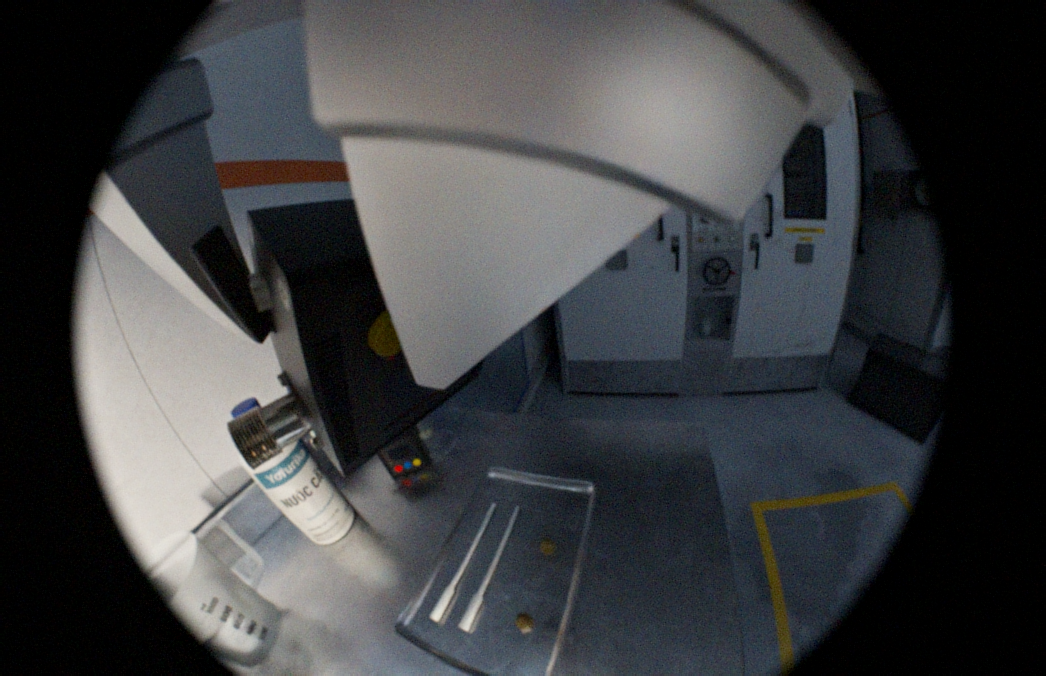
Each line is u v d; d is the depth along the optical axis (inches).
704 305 60.56
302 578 8.48
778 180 36.56
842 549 16.54
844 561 14.93
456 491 14.21
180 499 7.83
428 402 3.85
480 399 39.31
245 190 12.95
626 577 8.04
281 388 16.33
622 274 58.77
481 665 5.54
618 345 66.10
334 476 15.88
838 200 31.16
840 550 16.64
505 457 16.31
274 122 13.70
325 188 19.52
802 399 47.22
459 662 5.64
